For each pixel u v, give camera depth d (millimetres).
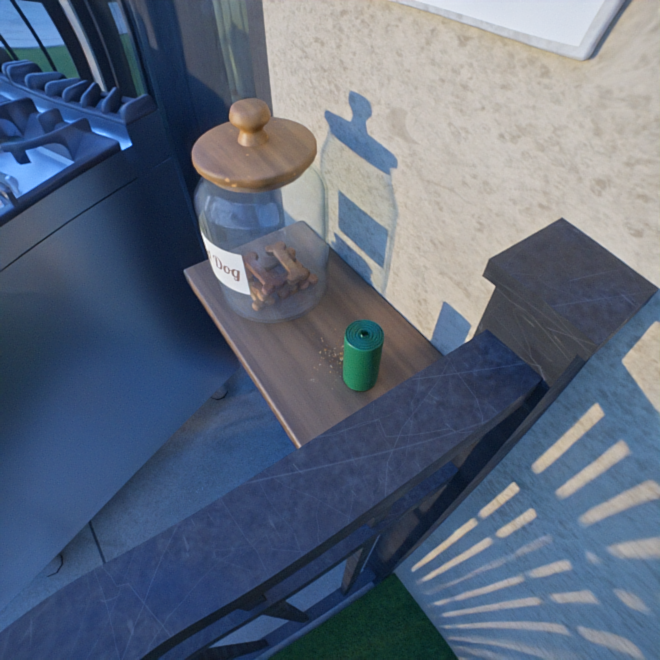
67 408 784
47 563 921
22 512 787
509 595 494
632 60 159
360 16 271
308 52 344
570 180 205
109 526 1122
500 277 199
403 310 410
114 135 658
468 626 703
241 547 167
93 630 147
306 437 337
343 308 422
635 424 232
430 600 848
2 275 562
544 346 202
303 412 350
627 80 162
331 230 464
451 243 308
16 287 590
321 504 177
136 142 650
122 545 1090
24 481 759
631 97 163
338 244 465
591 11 159
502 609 533
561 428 294
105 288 737
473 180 263
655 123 161
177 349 985
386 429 198
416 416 202
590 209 202
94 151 611
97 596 154
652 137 163
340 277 449
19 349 640
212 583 158
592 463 278
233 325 411
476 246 288
